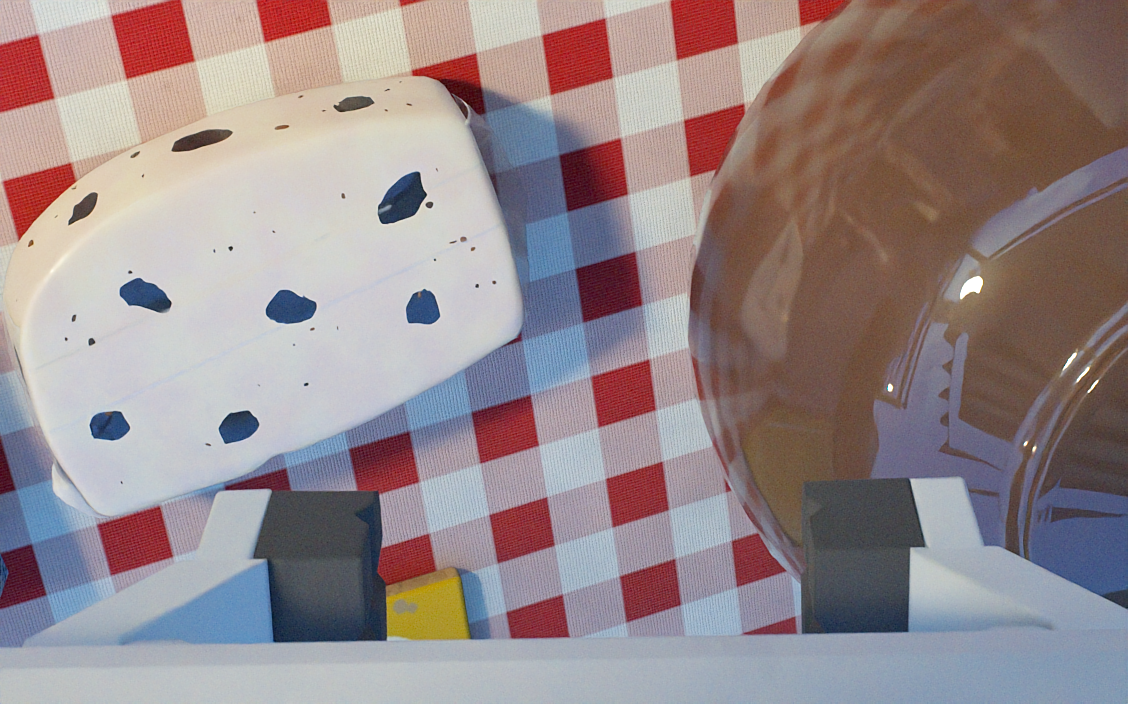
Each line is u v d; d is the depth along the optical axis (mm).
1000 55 440
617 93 499
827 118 453
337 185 460
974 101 437
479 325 482
